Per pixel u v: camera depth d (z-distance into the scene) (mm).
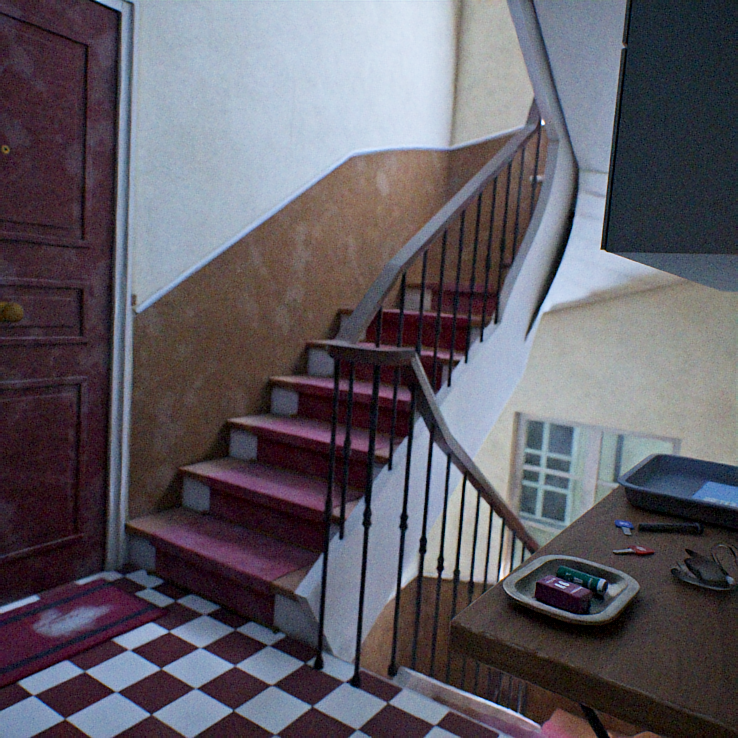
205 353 2880
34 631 2095
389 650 4582
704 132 469
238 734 1692
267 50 2976
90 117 2293
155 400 2689
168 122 2588
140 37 2443
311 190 3332
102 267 2407
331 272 3545
